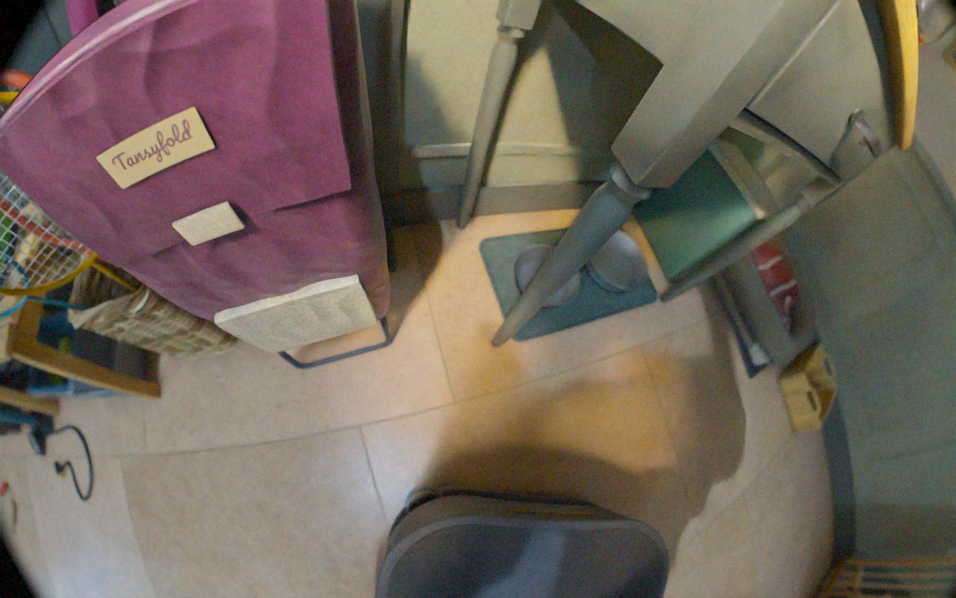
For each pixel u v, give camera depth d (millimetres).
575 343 727
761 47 86
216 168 124
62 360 163
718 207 656
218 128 104
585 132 621
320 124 140
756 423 771
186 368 472
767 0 62
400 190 622
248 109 106
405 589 255
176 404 434
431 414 589
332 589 389
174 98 73
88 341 323
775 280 976
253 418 487
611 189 234
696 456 679
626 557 321
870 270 633
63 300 305
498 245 781
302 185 175
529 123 563
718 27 96
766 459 727
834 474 754
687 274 870
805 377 756
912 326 460
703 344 832
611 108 561
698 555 559
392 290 673
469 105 485
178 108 79
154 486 338
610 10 167
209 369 491
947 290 297
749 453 720
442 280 711
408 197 651
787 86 109
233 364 514
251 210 170
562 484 587
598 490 596
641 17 146
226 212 152
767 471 709
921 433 366
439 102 461
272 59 90
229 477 422
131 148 74
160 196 111
